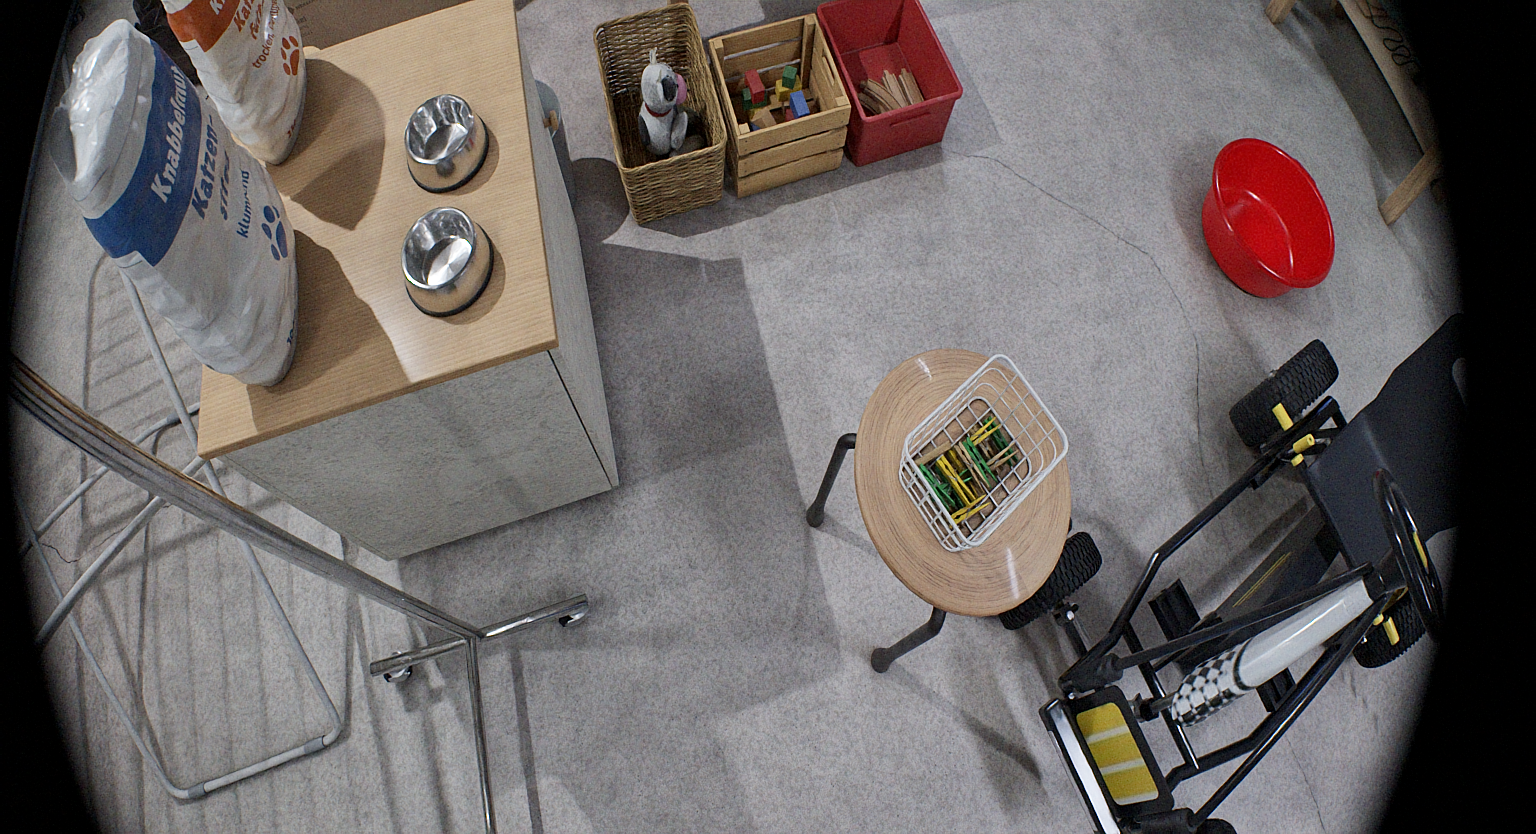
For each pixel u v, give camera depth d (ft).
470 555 4.657
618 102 6.039
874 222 5.626
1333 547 3.880
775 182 5.643
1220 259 5.416
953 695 4.359
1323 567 3.793
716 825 4.093
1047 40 6.399
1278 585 3.655
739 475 4.867
